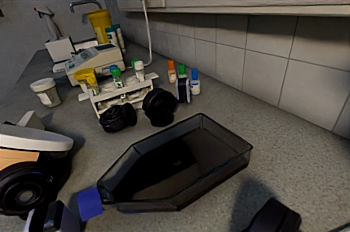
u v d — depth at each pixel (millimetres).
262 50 361
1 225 250
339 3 195
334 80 272
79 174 306
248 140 314
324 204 213
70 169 318
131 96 462
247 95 435
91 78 385
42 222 199
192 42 569
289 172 253
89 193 216
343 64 256
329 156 265
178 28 612
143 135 367
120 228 224
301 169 254
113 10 1313
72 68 614
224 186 250
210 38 487
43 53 1281
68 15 1408
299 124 328
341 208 207
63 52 914
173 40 674
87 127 421
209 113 397
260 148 296
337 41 253
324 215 204
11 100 629
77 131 413
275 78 358
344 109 275
